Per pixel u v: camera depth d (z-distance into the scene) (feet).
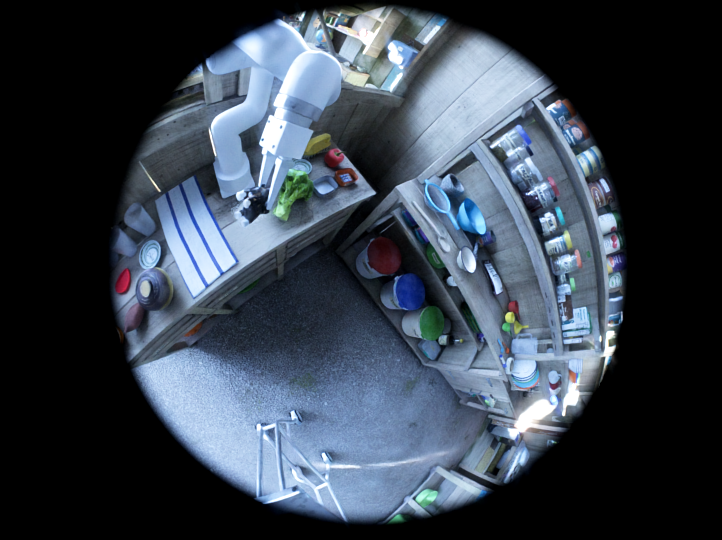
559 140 0.996
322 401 3.717
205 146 1.268
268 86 0.888
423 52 1.558
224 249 1.449
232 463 1.943
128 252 0.831
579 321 1.745
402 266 5.667
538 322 3.076
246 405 2.841
